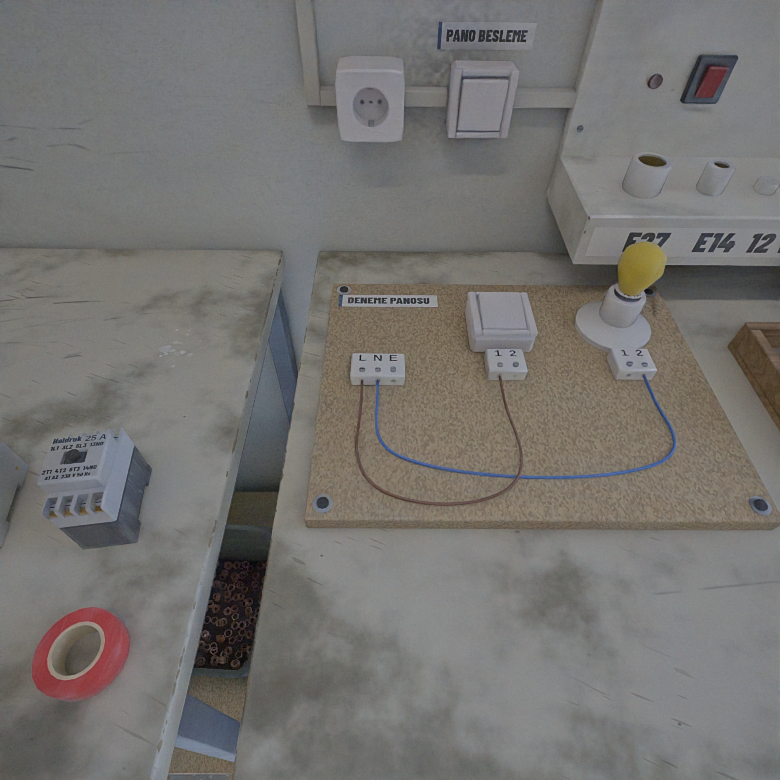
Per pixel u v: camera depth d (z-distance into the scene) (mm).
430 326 571
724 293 644
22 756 326
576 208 537
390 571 407
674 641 375
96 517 379
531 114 568
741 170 568
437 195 644
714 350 576
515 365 507
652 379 521
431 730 337
